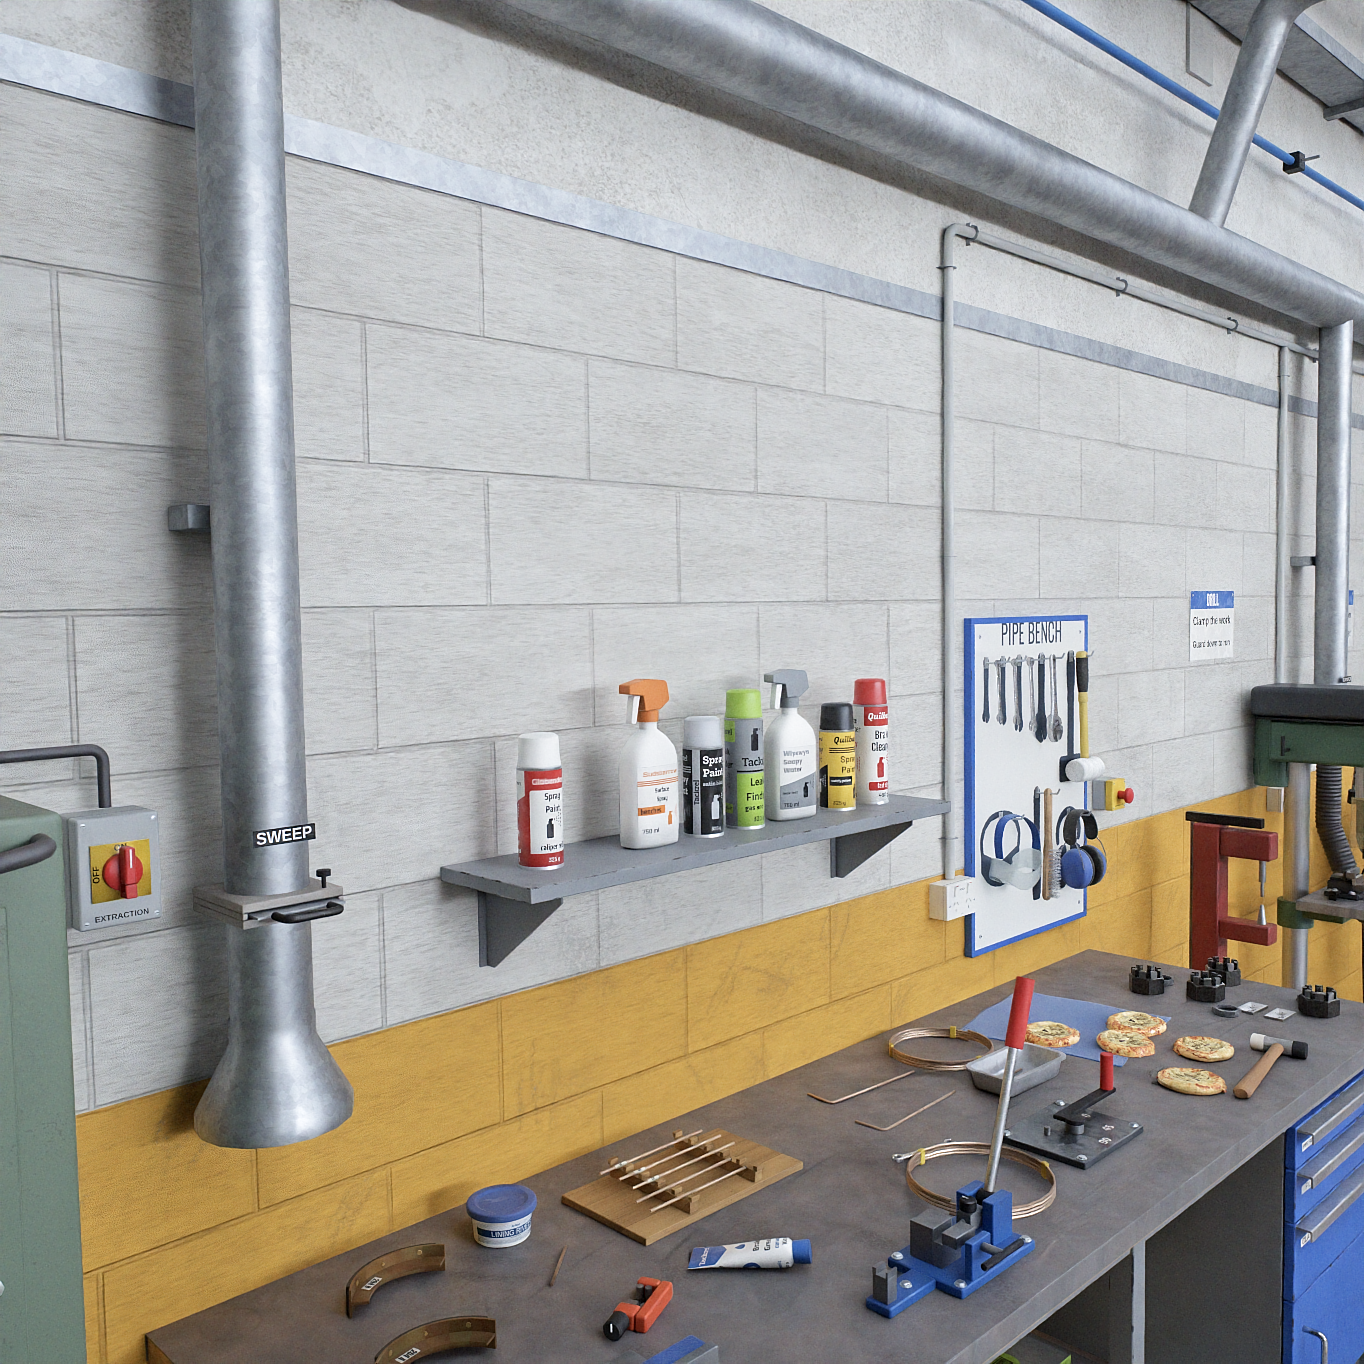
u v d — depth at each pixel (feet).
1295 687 12.298
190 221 5.134
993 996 9.386
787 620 7.800
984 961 9.509
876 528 8.400
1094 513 10.465
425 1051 6.055
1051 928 10.065
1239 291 11.477
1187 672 11.807
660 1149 6.587
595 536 6.694
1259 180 12.592
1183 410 11.566
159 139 5.037
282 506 4.910
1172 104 11.210
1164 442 11.319
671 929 7.186
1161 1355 8.370
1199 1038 8.285
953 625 8.928
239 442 4.814
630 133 6.773
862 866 8.415
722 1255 5.592
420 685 5.969
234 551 4.840
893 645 8.575
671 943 7.189
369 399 5.730
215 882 5.299
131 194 4.968
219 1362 4.944
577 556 6.613
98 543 4.924
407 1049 5.985
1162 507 11.333
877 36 8.234
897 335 8.492
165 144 5.054
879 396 8.376
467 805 6.178
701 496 7.240
